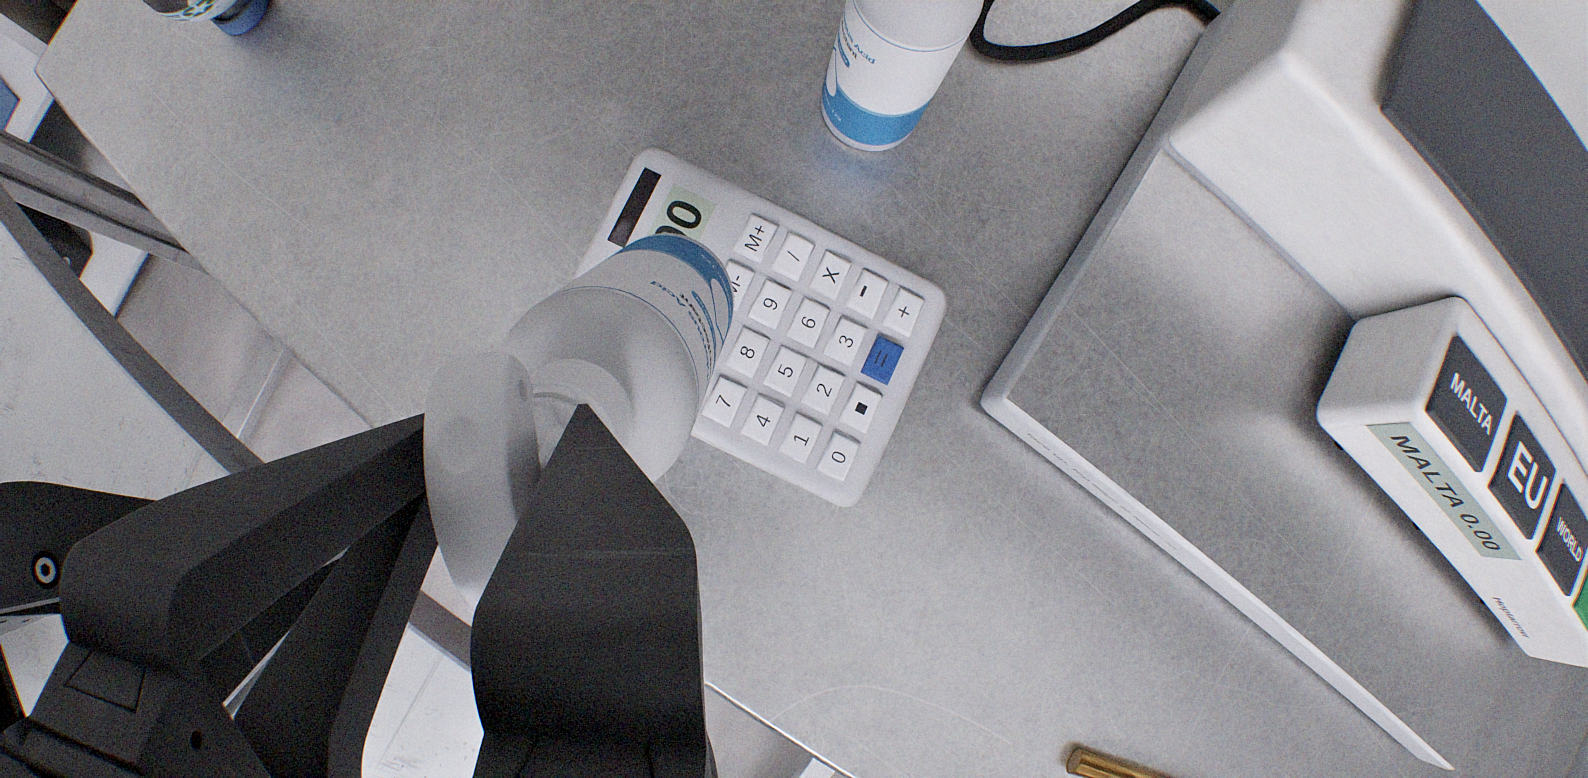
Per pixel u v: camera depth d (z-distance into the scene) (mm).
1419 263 286
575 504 98
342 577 118
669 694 69
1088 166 406
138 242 694
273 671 105
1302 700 393
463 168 388
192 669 73
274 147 383
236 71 385
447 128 389
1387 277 311
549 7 397
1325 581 351
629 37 398
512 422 125
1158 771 385
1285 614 349
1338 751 392
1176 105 370
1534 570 276
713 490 384
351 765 104
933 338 384
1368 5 263
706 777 69
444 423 122
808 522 385
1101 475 351
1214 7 411
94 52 380
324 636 110
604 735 70
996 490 391
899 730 380
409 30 392
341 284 381
